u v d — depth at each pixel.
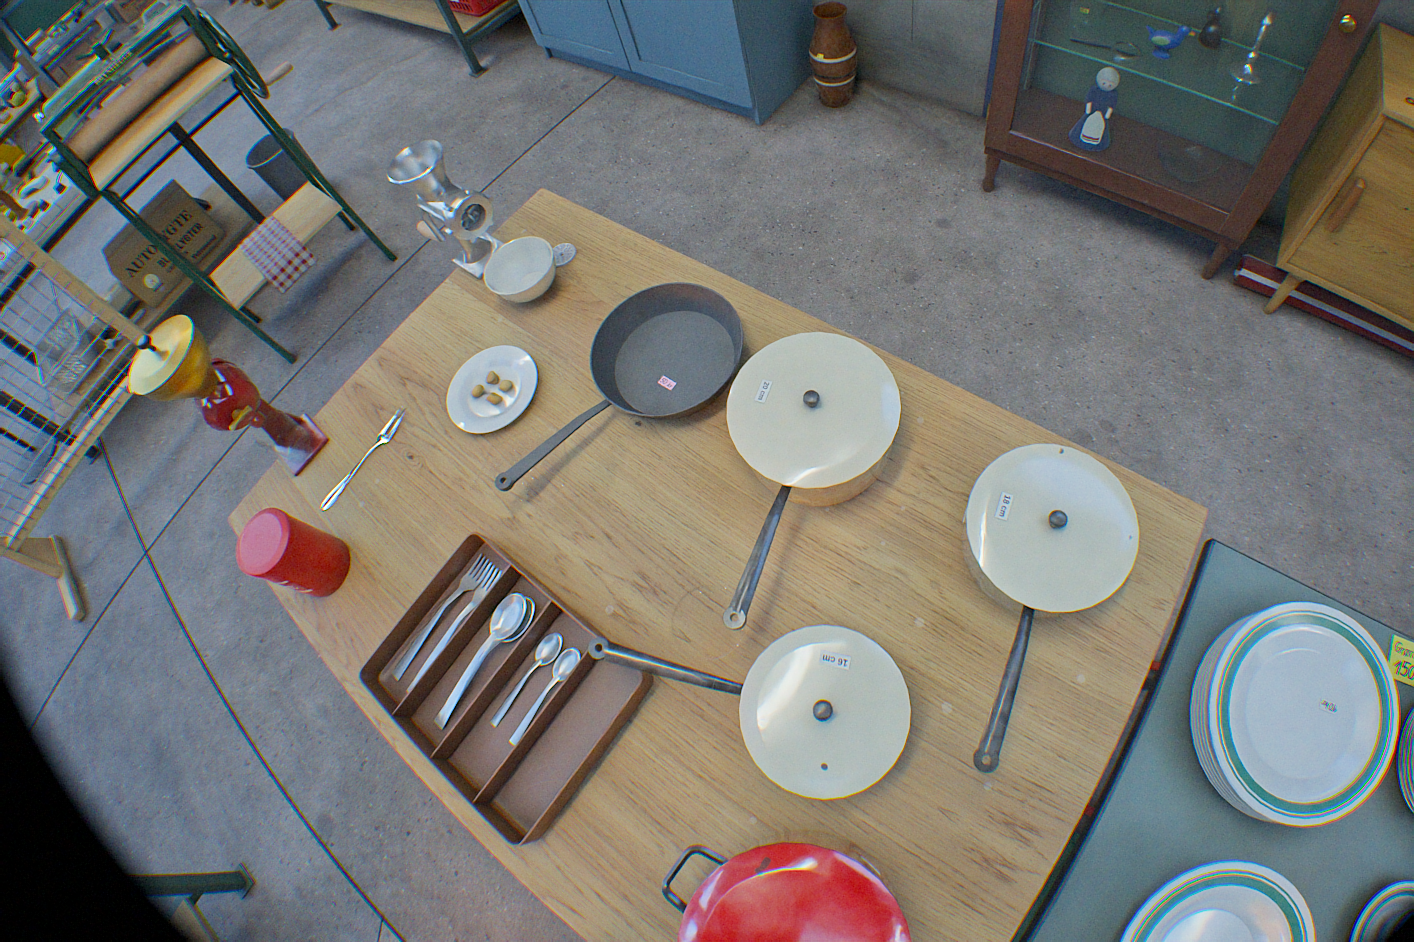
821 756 0.551
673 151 2.352
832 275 1.945
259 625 1.500
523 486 0.838
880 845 0.568
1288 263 1.496
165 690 1.391
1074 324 1.755
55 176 1.715
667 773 0.629
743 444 0.736
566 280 1.032
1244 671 0.582
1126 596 0.674
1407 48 1.164
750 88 2.224
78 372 1.881
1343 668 0.564
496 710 0.675
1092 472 0.669
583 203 2.254
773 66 2.275
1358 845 0.488
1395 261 1.283
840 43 2.151
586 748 0.646
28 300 2.575
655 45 2.328
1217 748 0.540
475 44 3.049
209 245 2.122
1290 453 1.463
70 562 1.644
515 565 0.735
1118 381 1.643
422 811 1.225
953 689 0.647
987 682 0.646
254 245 1.953
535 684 0.689
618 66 2.556
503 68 2.865
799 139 2.308
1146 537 0.707
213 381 0.722
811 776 0.542
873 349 0.895
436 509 0.831
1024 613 0.610
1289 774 0.520
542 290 0.980
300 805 1.226
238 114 3.137
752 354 0.913
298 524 0.725
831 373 0.771
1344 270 1.399
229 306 1.784
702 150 2.336
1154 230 1.906
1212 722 0.556
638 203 2.219
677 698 0.673
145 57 1.349
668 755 0.639
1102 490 0.656
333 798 1.239
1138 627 0.654
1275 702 0.564
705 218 2.139
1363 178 1.206
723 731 0.649
